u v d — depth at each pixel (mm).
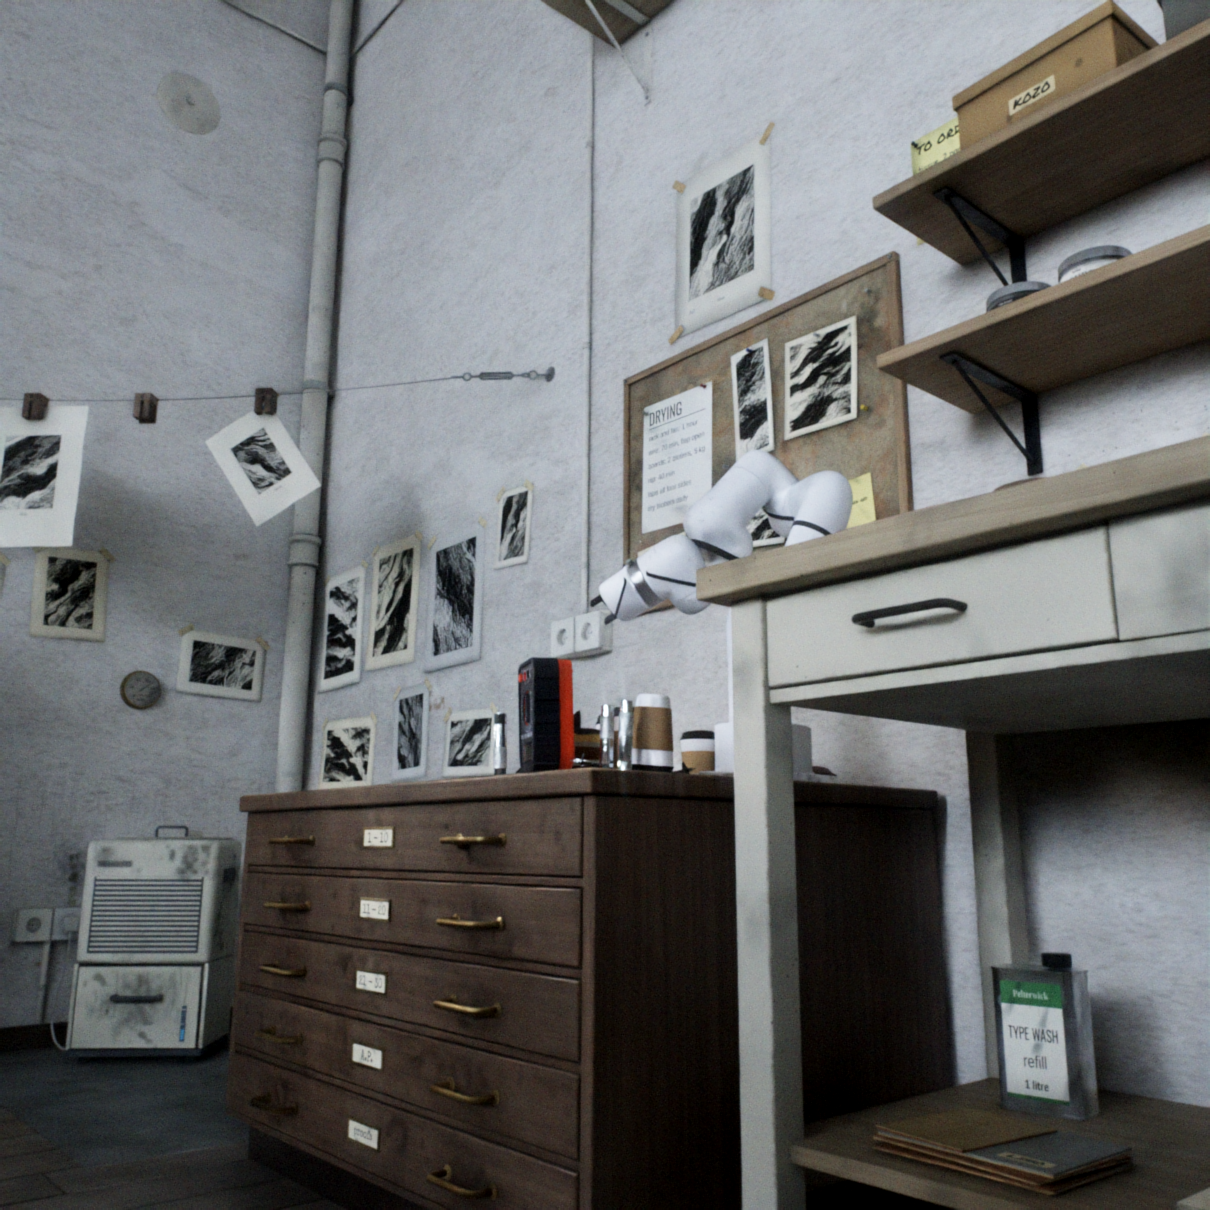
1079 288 1386
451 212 3268
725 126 2369
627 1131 1212
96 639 3149
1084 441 1636
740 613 1293
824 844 1517
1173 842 1458
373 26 3877
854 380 1968
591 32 2674
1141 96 1425
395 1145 1463
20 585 3043
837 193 2090
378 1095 1520
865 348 1965
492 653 2760
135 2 3546
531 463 2750
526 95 3032
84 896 2761
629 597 1655
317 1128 1628
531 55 3043
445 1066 1402
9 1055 2779
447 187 3311
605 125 2717
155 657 3256
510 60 3129
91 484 3213
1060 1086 1280
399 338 3409
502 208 3043
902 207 1674
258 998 1843
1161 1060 1430
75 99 3364
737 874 1238
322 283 3727
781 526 1741
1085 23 1463
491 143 3144
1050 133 1499
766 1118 1158
